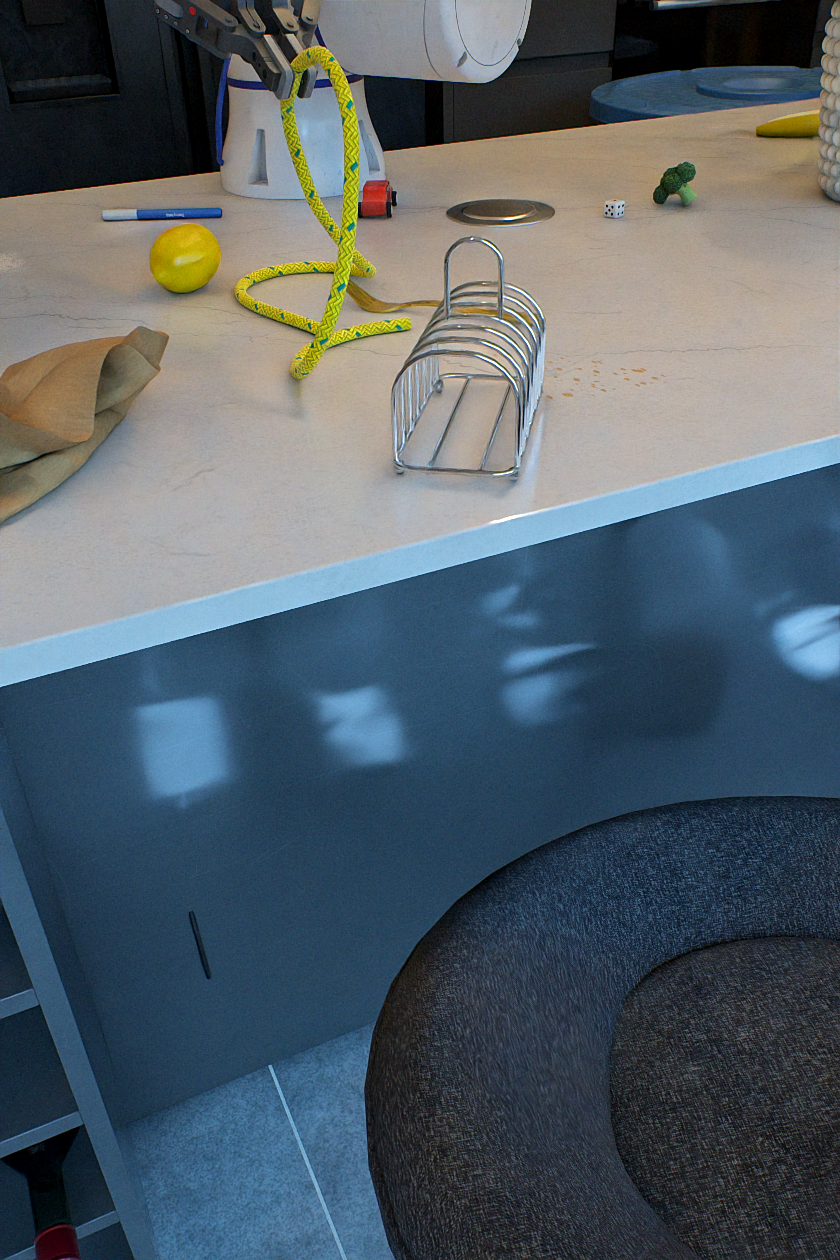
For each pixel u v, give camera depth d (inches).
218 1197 47.29
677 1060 24.58
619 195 46.72
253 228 43.92
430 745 45.67
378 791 45.78
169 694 38.61
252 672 39.67
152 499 24.13
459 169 52.14
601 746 50.61
